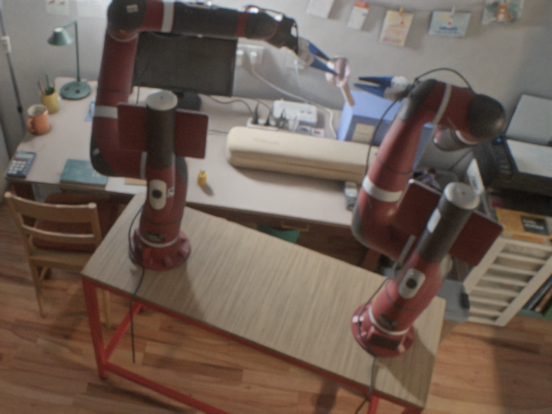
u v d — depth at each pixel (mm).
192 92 2369
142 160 1647
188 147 1557
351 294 1794
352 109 2090
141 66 2307
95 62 2527
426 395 1573
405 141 1318
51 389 2428
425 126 2040
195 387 2437
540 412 2333
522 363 2489
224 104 2455
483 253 1311
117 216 2433
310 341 1688
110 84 1645
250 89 2492
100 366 2357
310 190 2127
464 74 2193
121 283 1819
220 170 2189
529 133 2278
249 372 2480
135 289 1805
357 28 2140
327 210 2063
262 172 2185
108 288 1841
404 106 1293
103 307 2689
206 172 2182
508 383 2426
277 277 1835
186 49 2202
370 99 2135
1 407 2373
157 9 1466
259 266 1863
